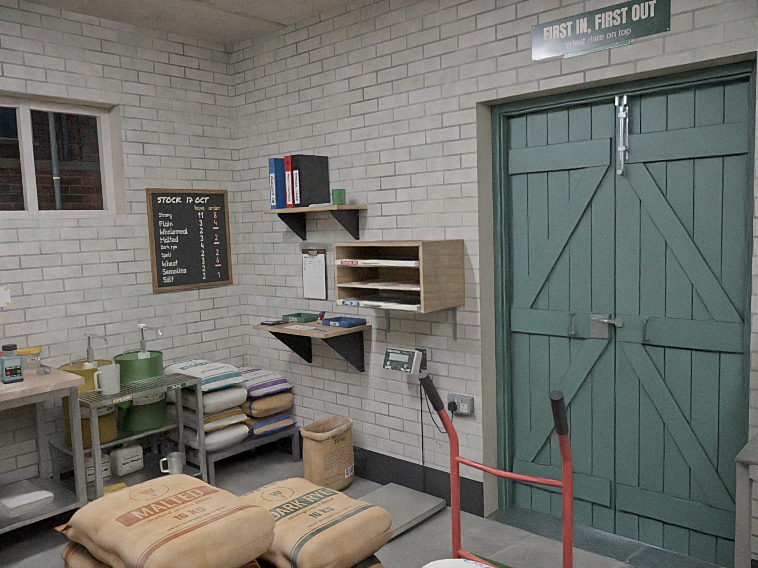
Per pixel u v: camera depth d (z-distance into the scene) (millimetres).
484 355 3387
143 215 4099
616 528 3185
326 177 3962
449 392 3523
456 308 3436
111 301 3964
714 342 2780
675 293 2889
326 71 3915
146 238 4120
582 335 3183
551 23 2920
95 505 1799
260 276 4551
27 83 3558
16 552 3255
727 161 2697
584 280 3171
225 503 1770
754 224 2459
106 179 4062
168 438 4229
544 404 3386
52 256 3693
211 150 4454
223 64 4499
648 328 2963
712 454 2850
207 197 4431
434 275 3180
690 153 2770
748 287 2618
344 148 3876
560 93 3076
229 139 4561
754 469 1761
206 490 1867
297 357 4365
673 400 2921
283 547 1860
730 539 2835
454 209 3382
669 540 3015
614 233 3050
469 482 3491
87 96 3806
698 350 2847
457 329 3445
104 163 4049
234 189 4609
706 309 2809
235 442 4033
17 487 3402
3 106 3624
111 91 3912
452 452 1827
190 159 4335
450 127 3349
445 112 3361
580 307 3199
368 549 1957
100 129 4035
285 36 4131
